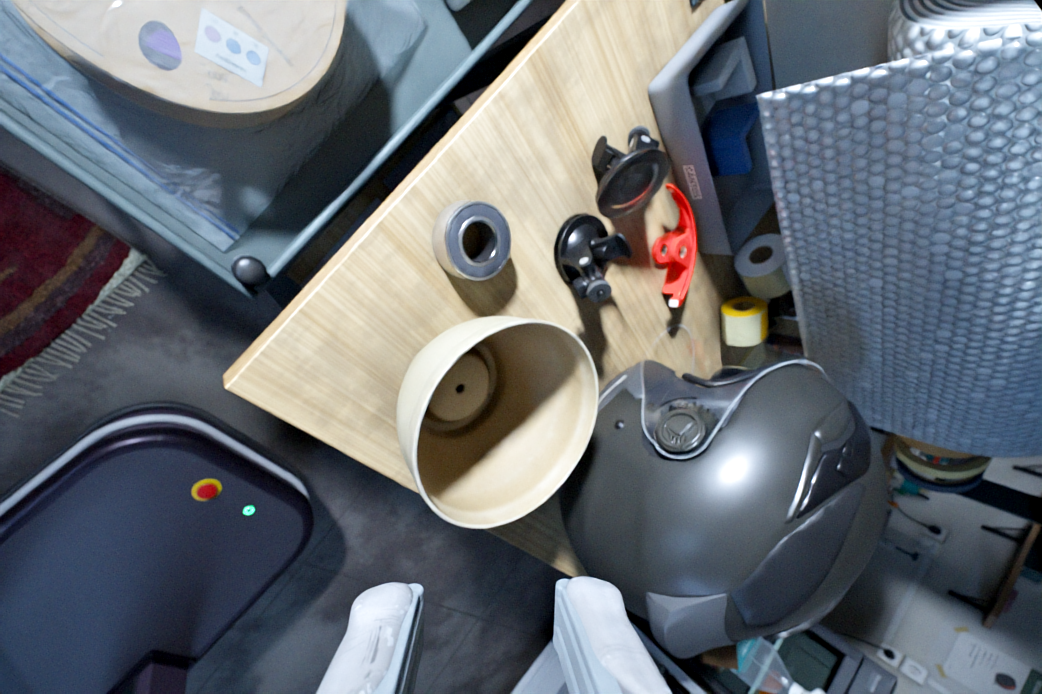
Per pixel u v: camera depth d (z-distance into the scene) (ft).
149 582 2.793
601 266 1.369
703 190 1.524
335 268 0.982
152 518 2.693
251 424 3.674
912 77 0.815
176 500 2.738
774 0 1.409
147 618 2.851
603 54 1.235
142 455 2.566
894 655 6.436
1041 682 5.671
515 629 6.867
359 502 4.516
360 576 4.801
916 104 0.895
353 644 0.232
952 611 6.495
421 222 1.066
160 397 3.253
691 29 1.406
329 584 4.596
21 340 2.756
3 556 2.356
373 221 1.034
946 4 0.816
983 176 0.870
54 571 2.500
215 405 3.476
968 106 0.816
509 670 7.112
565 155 1.259
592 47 1.207
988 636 6.183
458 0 1.299
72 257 2.775
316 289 0.971
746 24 1.420
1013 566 5.930
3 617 2.432
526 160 1.188
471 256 1.176
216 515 2.901
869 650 6.723
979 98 0.782
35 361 2.830
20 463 2.935
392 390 1.155
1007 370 1.206
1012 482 6.919
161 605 2.875
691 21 1.395
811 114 0.966
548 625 7.417
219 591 3.065
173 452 2.650
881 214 1.049
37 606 2.505
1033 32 0.681
